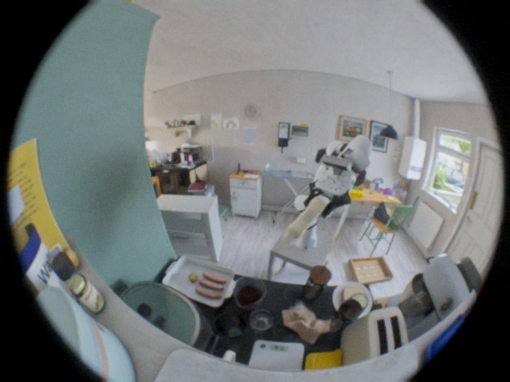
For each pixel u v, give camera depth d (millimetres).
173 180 2427
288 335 346
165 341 75
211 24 757
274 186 2690
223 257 1763
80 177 216
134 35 216
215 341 244
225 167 2766
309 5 475
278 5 532
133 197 424
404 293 297
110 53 177
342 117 1987
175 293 330
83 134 205
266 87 2089
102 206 296
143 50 291
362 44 767
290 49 1249
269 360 248
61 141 136
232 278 558
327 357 216
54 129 103
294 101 2086
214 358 71
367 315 248
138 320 86
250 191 2382
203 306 451
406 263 1277
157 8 354
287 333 355
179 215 1408
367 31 544
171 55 1180
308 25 739
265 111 2245
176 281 539
